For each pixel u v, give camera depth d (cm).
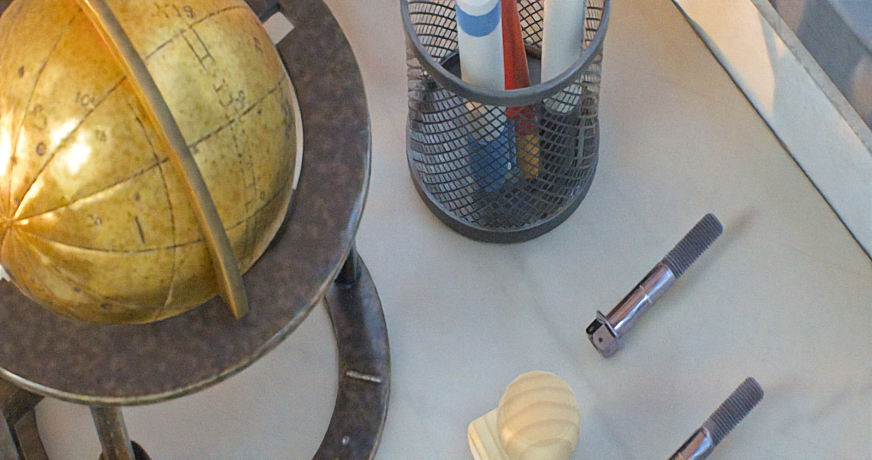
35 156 70.7
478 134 86.9
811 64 88.5
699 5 94.3
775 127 93.2
